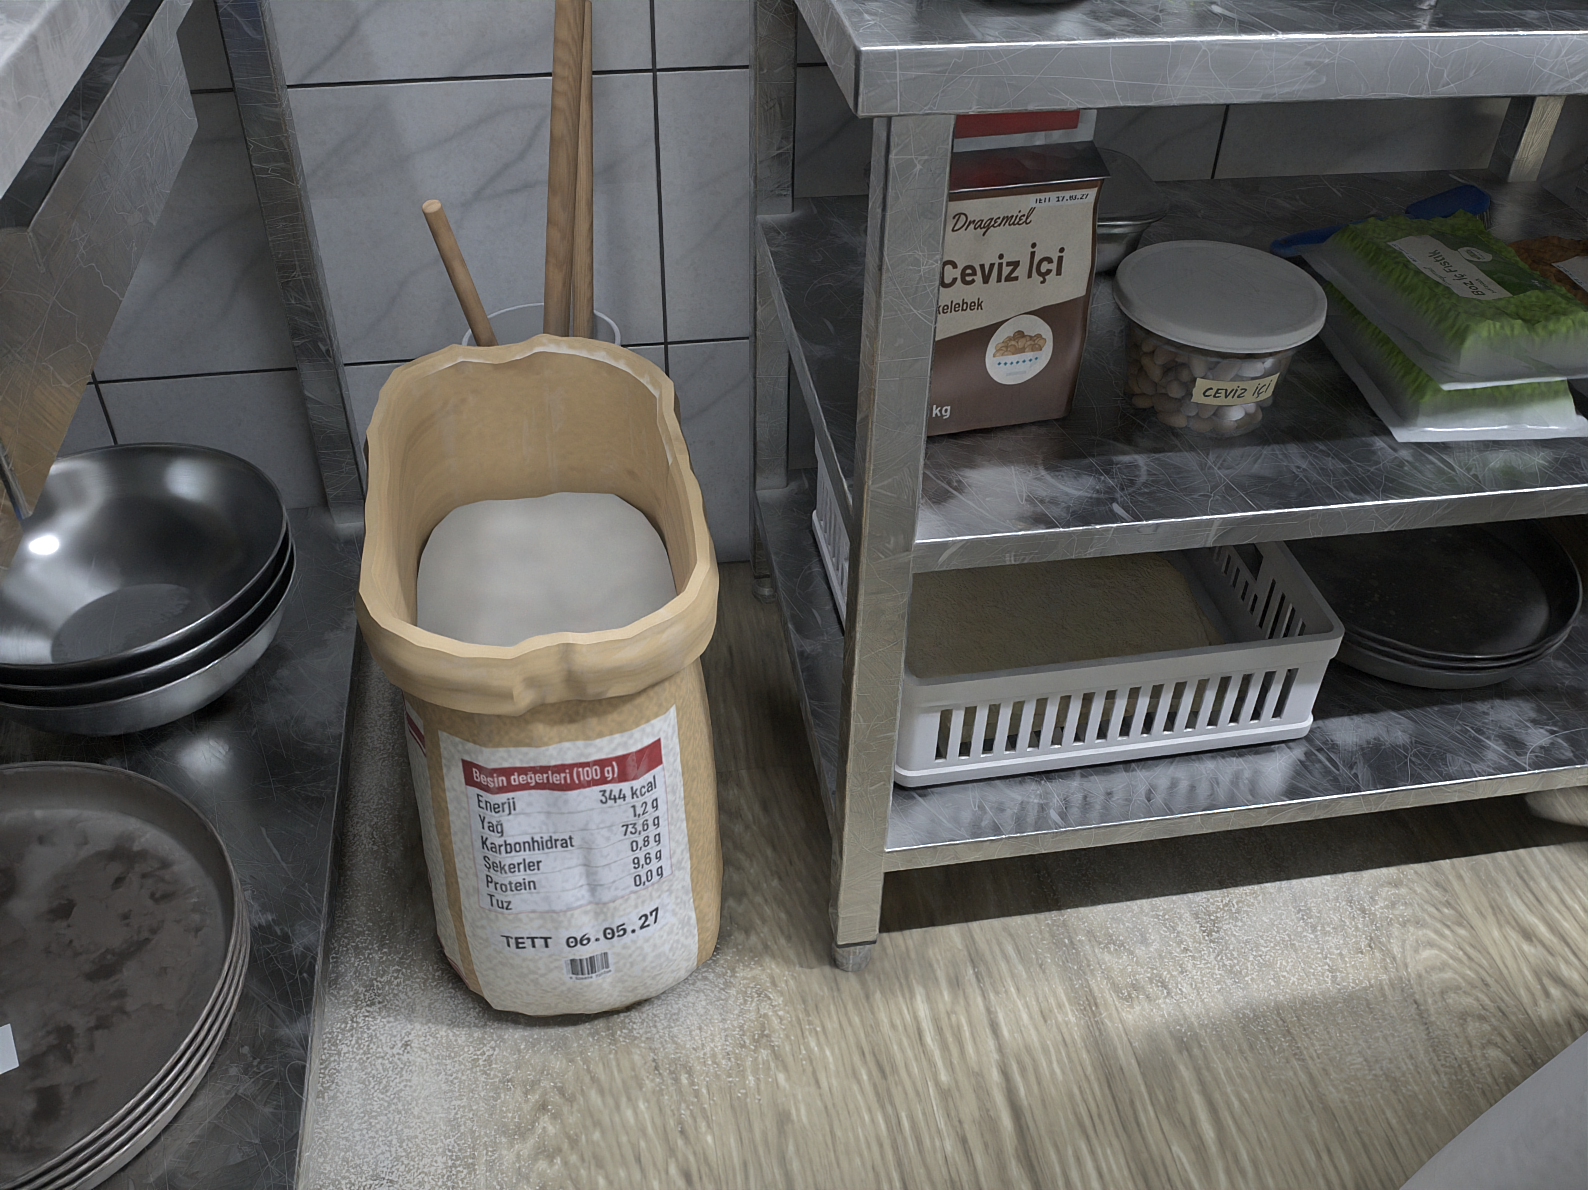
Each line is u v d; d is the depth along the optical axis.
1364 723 1.312
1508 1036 1.249
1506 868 1.398
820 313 1.217
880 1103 1.189
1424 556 1.473
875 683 1.052
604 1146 1.154
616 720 1.006
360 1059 1.209
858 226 1.352
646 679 0.978
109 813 1.148
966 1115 1.182
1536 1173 0.887
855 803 1.136
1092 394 1.125
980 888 1.368
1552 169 1.575
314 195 1.366
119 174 0.765
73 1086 0.959
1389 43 0.764
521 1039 1.229
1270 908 1.355
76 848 1.120
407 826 1.412
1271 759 1.274
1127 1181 1.139
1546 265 1.208
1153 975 1.293
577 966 1.157
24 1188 0.874
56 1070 0.968
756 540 1.623
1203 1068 1.220
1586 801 1.470
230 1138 0.971
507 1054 1.216
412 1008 1.250
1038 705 1.262
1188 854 1.406
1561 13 0.799
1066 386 1.071
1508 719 1.320
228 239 1.380
